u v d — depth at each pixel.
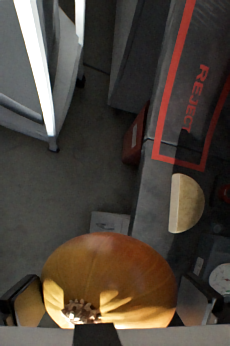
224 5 0.259
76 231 1.245
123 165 1.102
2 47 0.582
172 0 0.260
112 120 0.960
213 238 0.379
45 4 0.572
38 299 0.112
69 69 0.690
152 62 0.616
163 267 0.100
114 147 1.038
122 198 1.202
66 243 0.110
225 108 0.306
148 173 0.339
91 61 0.838
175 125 0.303
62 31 0.655
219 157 0.346
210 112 0.304
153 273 0.094
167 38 0.260
